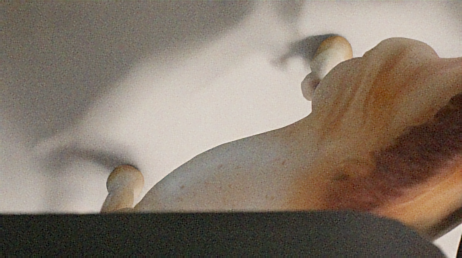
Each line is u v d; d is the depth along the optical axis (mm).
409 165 242
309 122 273
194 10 373
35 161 383
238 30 374
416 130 242
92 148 382
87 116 380
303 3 373
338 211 90
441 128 237
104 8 374
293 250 80
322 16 373
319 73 359
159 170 383
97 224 87
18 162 383
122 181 368
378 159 248
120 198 358
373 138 252
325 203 256
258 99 378
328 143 258
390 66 268
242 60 376
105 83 378
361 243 82
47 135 381
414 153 242
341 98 271
